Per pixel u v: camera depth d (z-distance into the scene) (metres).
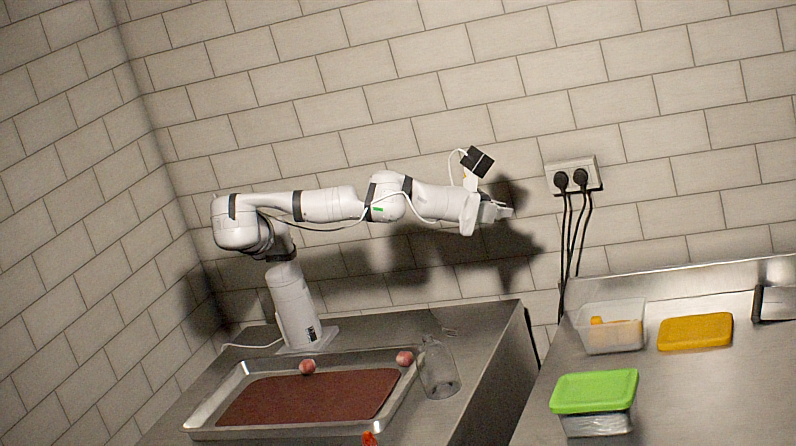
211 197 2.664
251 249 2.094
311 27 2.397
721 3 2.121
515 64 2.298
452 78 2.352
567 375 1.984
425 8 2.303
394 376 2.199
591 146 2.324
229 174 2.620
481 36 2.294
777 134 2.196
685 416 1.886
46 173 2.228
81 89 2.380
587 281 2.402
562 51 2.257
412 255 2.563
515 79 2.311
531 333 2.557
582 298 2.423
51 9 2.306
